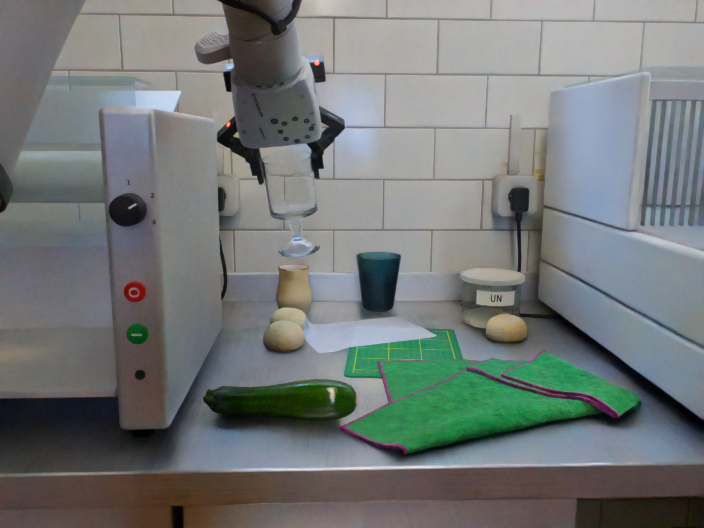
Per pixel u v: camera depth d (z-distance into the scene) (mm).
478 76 1265
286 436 725
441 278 1325
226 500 657
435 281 1326
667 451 697
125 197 620
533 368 891
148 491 651
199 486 653
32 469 651
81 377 714
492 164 1298
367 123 1271
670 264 787
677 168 908
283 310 1105
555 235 1173
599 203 987
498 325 1063
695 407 736
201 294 873
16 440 712
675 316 776
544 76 1271
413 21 1239
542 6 1245
